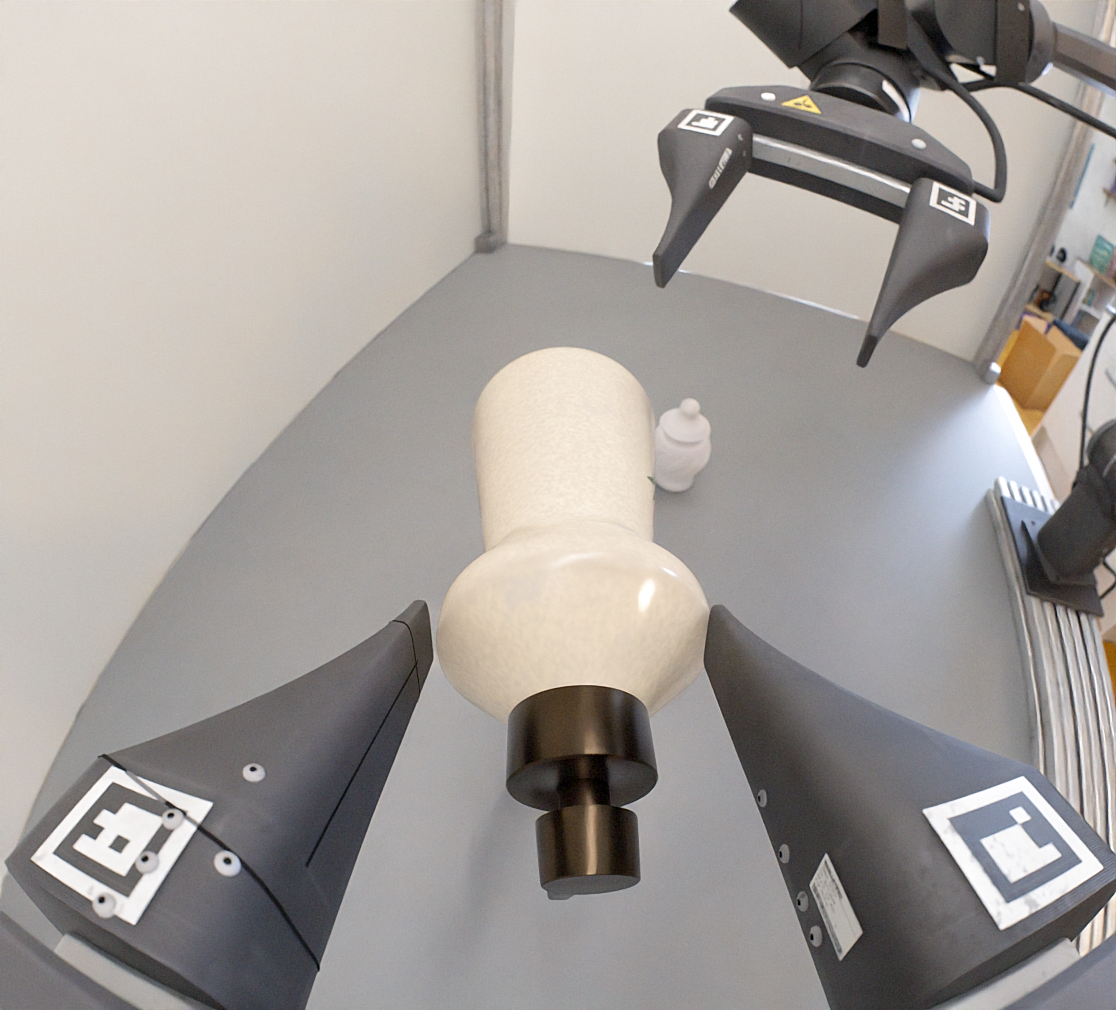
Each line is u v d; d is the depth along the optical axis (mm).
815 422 539
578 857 75
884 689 339
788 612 383
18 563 211
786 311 712
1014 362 2320
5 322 166
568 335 620
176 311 314
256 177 337
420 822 272
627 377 187
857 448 516
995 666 347
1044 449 1987
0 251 143
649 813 285
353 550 400
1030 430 2181
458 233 720
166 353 317
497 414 171
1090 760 256
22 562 214
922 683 341
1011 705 322
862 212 605
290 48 292
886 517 453
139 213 242
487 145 675
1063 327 2837
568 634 100
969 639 366
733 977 214
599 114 619
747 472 480
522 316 648
